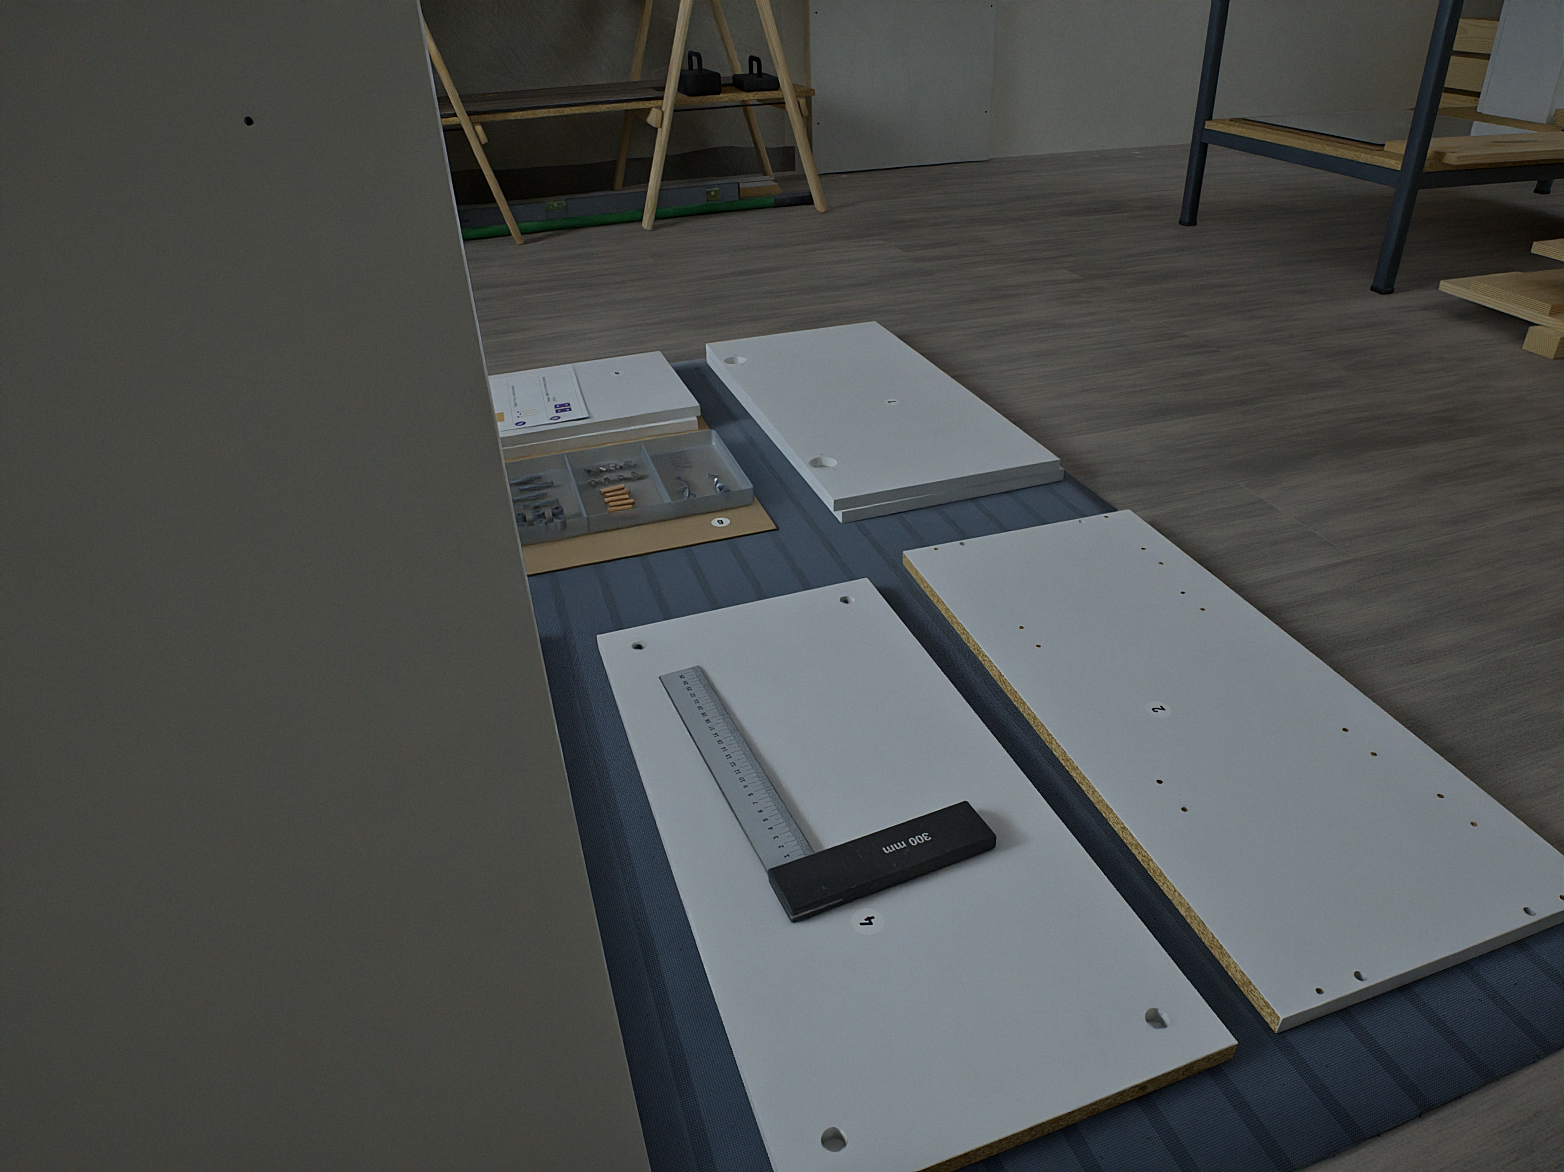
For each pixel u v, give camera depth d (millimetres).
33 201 205
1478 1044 591
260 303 230
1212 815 742
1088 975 629
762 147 2931
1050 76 3193
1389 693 888
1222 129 2233
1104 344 1692
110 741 271
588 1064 405
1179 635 938
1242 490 1228
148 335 225
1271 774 777
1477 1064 580
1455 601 1008
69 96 198
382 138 221
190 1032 332
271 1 201
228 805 293
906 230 2426
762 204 2665
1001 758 804
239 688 276
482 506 272
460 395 255
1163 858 709
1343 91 3550
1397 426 1380
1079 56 3189
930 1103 562
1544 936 655
